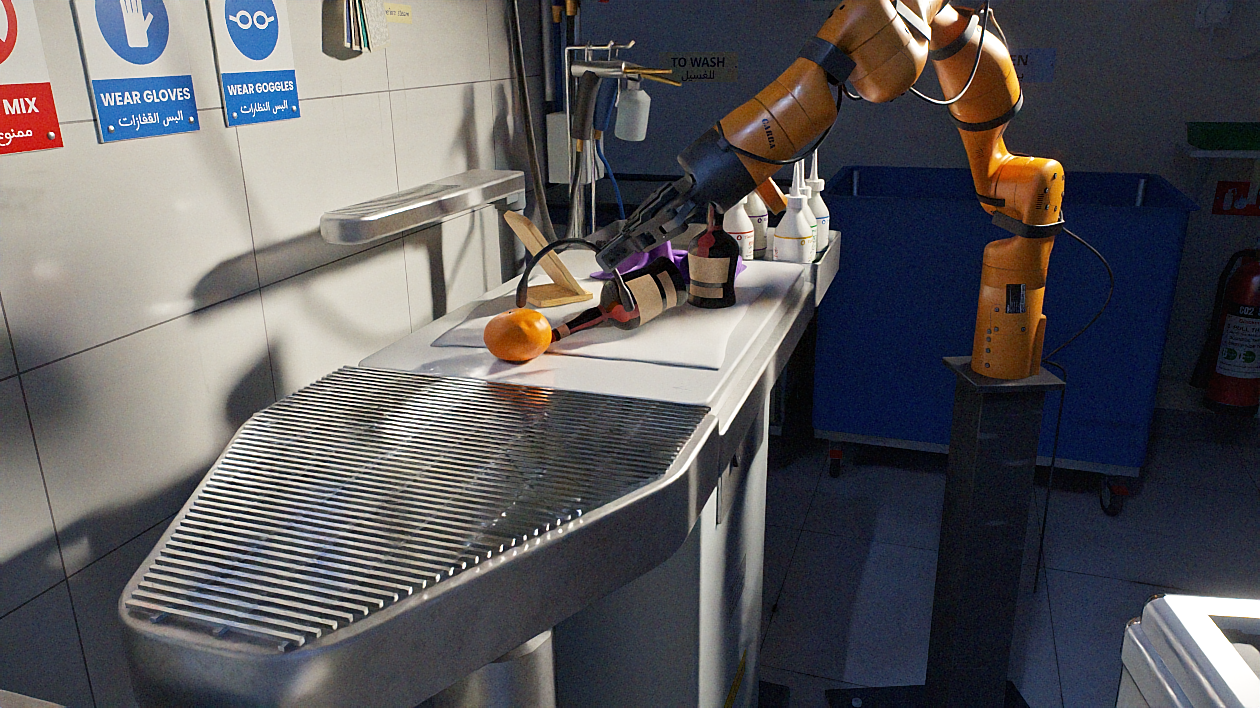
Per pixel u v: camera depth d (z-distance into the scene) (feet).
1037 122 9.620
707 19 10.360
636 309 3.394
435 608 1.910
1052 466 5.096
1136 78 9.227
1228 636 1.811
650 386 2.976
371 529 2.173
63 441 2.819
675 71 10.638
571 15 5.221
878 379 8.804
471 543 2.078
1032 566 7.759
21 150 2.599
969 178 9.828
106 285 2.908
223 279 3.365
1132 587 7.462
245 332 3.495
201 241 3.252
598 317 3.407
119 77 2.870
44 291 2.714
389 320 4.385
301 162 3.701
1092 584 7.505
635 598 4.006
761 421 4.761
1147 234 7.706
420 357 3.270
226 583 1.939
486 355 3.283
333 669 1.776
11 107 2.562
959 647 5.277
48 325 2.736
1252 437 9.885
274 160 3.556
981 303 4.797
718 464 2.879
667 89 10.740
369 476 2.394
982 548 5.080
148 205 3.028
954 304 8.369
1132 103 9.302
